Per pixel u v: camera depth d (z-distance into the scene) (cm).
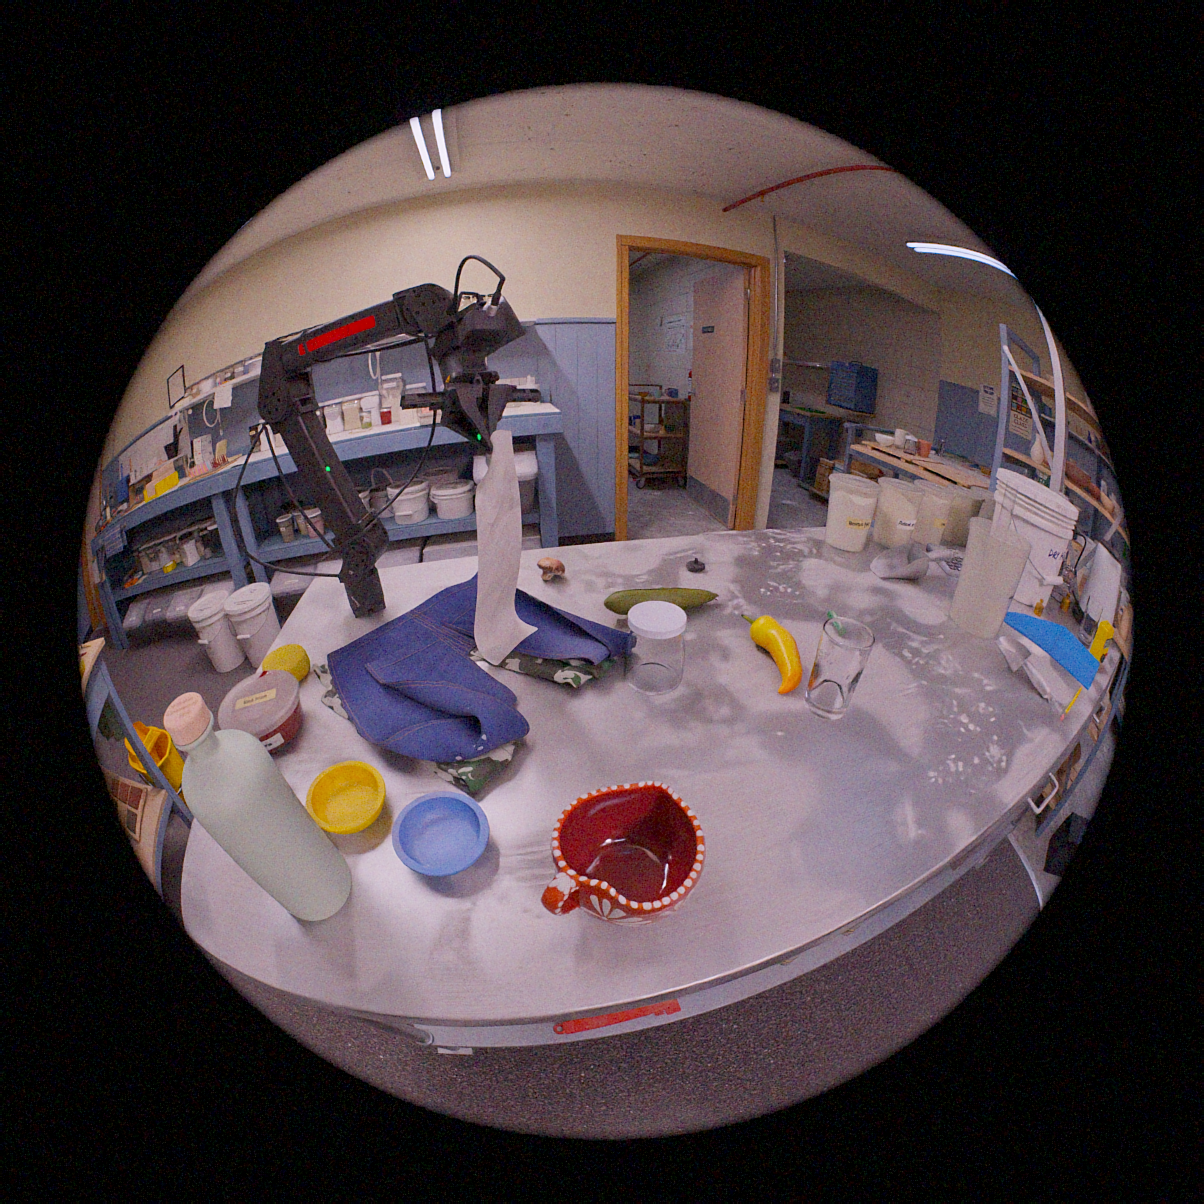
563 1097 54.6
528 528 256.0
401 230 175.8
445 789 38.5
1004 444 111.0
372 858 31.2
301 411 48.0
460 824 35.1
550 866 32.3
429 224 178.8
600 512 300.8
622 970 24.6
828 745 42.5
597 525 305.2
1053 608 66.4
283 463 181.3
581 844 32.3
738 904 28.7
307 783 37.0
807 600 68.5
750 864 31.8
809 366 456.7
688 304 362.3
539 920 28.1
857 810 35.0
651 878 30.8
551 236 201.0
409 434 193.8
